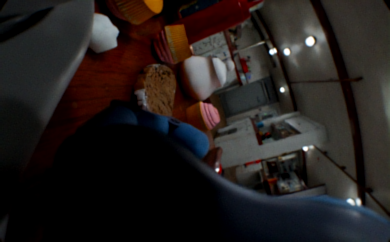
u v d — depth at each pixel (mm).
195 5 1584
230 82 6447
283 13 3101
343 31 1729
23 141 59
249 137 3400
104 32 156
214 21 364
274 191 5360
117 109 68
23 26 76
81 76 147
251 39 6682
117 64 201
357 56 1665
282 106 6524
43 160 100
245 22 6069
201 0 1572
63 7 92
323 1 1825
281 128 4056
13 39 62
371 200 2005
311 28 2391
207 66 376
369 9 1218
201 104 374
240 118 7311
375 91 1565
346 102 2092
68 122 124
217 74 373
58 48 84
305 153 4822
